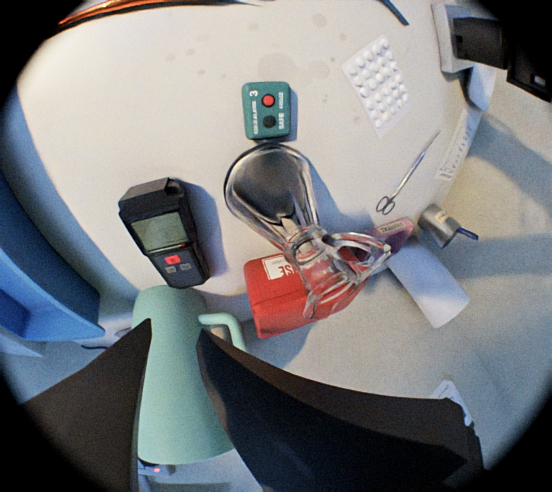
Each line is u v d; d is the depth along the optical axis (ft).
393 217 0.938
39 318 0.355
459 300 0.830
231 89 0.306
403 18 0.187
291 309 0.617
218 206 0.516
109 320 0.681
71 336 0.384
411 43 0.264
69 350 0.742
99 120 0.216
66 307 0.291
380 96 0.394
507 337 0.603
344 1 0.173
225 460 0.535
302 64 0.302
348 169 0.586
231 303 0.951
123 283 0.561
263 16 0.192
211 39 0.205
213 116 0.337
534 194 0.401
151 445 0.215
